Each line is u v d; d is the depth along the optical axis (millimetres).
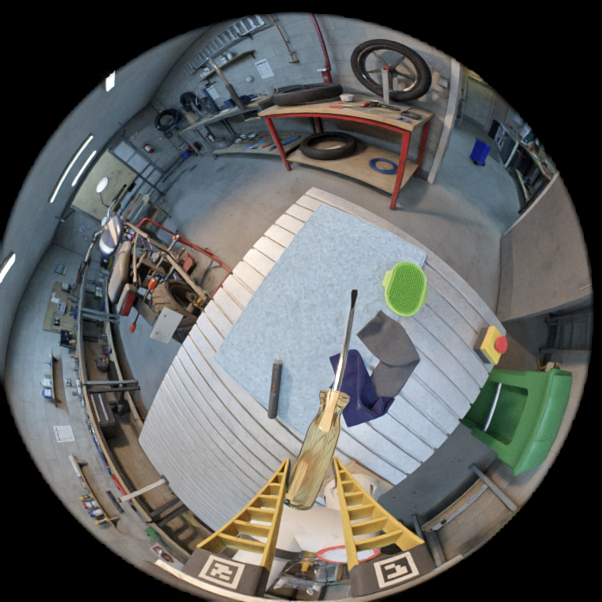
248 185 1643
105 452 523
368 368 344
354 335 361
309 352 381
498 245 758
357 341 357
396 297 312
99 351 1661
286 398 375
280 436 362
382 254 374
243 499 338
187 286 1135
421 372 305
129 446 1054
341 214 423
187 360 480
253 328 429
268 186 1543
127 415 1362
